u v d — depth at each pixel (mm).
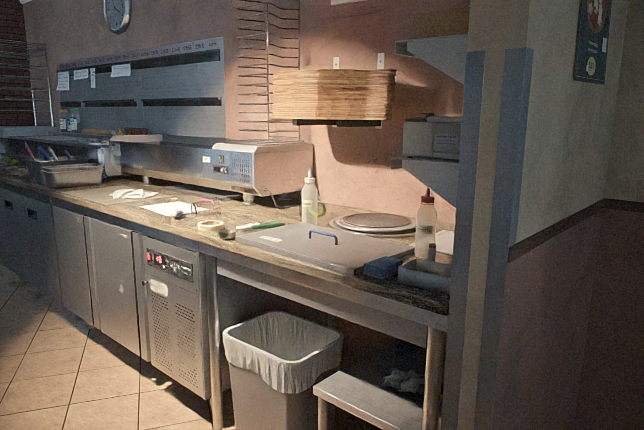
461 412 1139
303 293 1560
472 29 988
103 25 3720
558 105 1124
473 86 1003
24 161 4360
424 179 1221
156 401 2262
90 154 3128
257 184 2216
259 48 2623
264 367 1723
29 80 4864
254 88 2696
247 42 2679
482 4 967
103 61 3801
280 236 1705
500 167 991
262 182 2237
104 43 3751
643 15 1485
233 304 2046
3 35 4645
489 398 1084
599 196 1580
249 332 1977
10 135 4214
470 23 989
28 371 2509
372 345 2405
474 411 1116
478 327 1078
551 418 1515
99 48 3817
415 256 1545
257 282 1708
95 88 3958
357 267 1368
